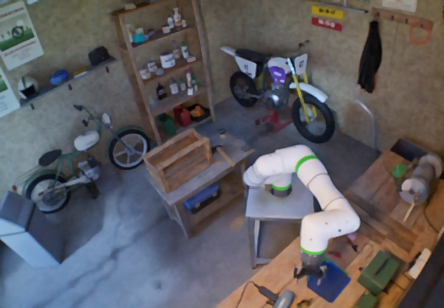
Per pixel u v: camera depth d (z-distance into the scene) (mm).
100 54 2744
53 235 2474
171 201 2143
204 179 2281
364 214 1490
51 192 2743
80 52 2713
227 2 3564
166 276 2309
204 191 2588
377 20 2332
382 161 1792
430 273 849
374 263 1158
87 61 2815
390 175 1693
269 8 3348
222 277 2252
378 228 1405
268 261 2169
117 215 2897
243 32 3996
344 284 1206
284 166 1294
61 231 2791
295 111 3291
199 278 2267
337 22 2700
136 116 3577
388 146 2979
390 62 2459
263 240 2478
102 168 3532
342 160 3107
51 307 2105
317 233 954
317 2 2680
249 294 1258
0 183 2709
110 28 2795
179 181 2284
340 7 2501
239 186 2798
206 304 2083
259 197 1856
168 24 3010
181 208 2289
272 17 3397
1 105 2381
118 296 2186
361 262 1287
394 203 1520
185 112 3643
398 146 2669
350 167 3008
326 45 2989
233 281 2213
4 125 2492
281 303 1142
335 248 1375
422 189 1229
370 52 2453
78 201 3120
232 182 2851
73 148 3191
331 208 1038
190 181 2283
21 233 2042
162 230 2692
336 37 2823
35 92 2451
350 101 3130
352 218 976
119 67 3101
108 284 2280
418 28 2049
